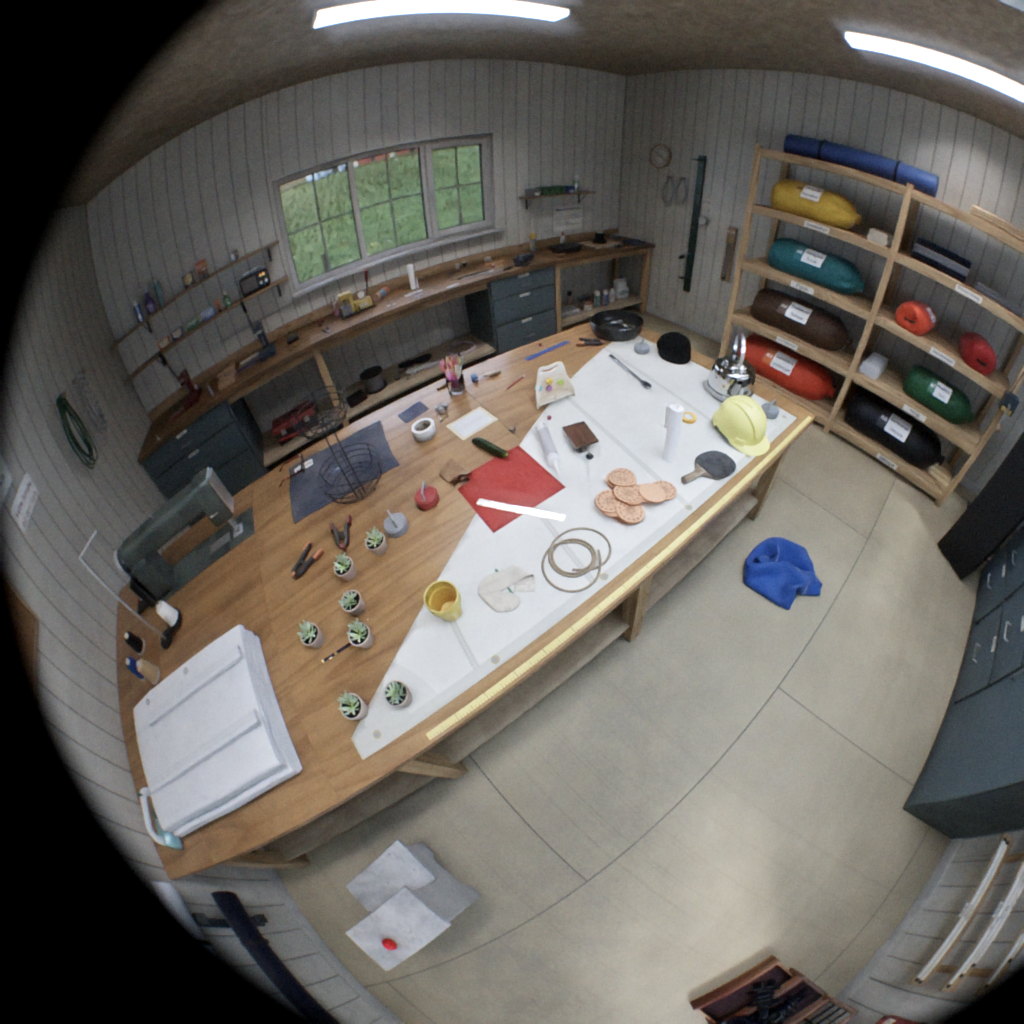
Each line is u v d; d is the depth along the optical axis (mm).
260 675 692
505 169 2828
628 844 1084
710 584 2013
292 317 2233
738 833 1106
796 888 868
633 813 1188
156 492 1354
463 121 2230
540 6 1006
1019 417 2034
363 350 2921
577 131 2996
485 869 933
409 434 1547
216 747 424
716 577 2045
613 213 4020
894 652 1683
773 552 2093
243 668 636
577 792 1244
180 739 378
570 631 1002
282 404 2521
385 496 1291
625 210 3976
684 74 2429
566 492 1361
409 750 709
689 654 1730
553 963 616
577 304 4260
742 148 2642
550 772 1298
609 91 2836
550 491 1359
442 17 935
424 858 845
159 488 1411
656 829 1135
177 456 1479
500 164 2759
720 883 936
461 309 3463
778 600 1904
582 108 2827
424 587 1052
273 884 447
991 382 1784
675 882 952
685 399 1814
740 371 1695
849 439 2898
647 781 1294
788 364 3119
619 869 997
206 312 1499
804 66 1634
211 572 918
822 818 1108
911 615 1840
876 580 2027
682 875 975
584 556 1179
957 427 2233
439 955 535
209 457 1727
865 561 2129
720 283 3685
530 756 1341
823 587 2002
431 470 1401
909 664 1620
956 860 665
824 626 1827
